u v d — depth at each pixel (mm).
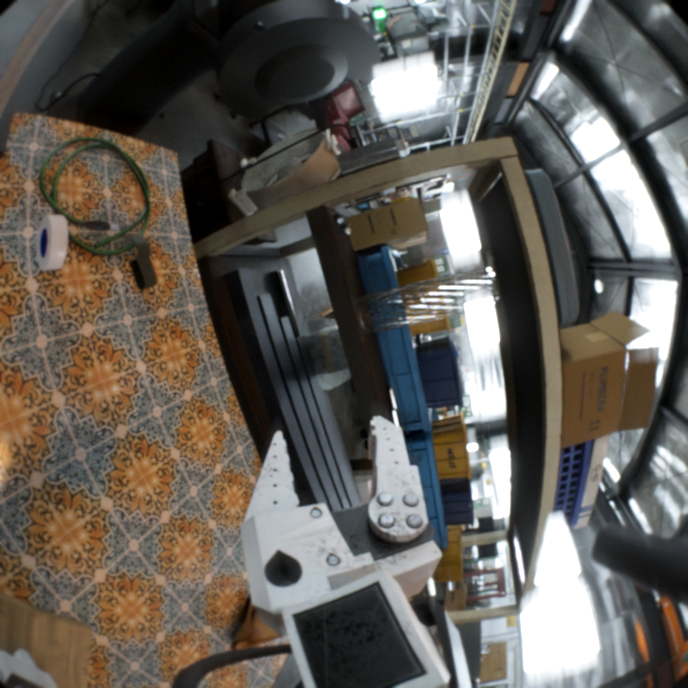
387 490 104
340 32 344
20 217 144
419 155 510
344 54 416
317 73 462
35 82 353
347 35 356
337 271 624
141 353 283
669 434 4098
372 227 732
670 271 4342
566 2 1473
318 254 625
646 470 4706
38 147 145
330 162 848
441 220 10443
